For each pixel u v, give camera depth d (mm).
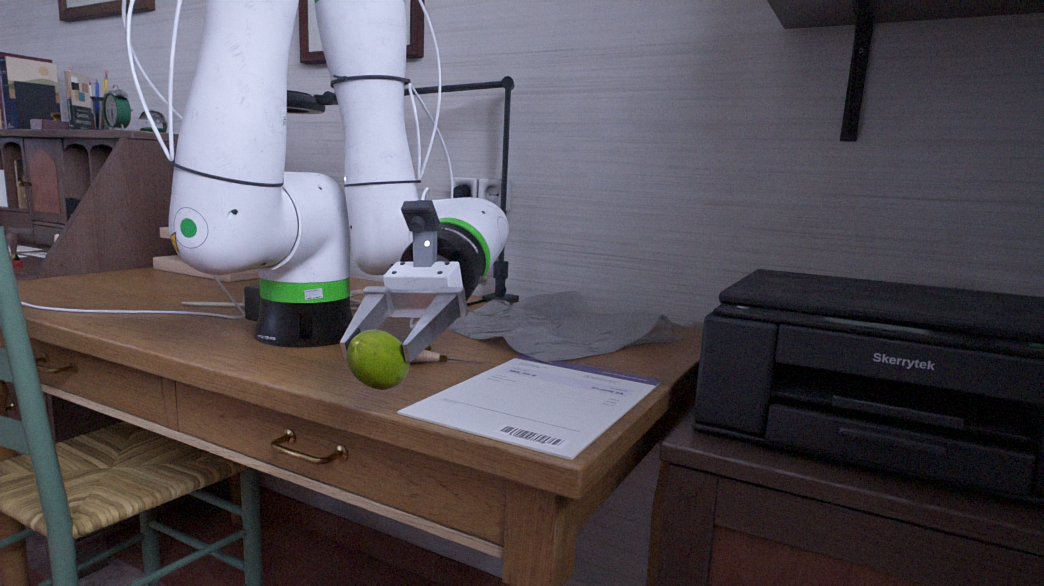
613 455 682
